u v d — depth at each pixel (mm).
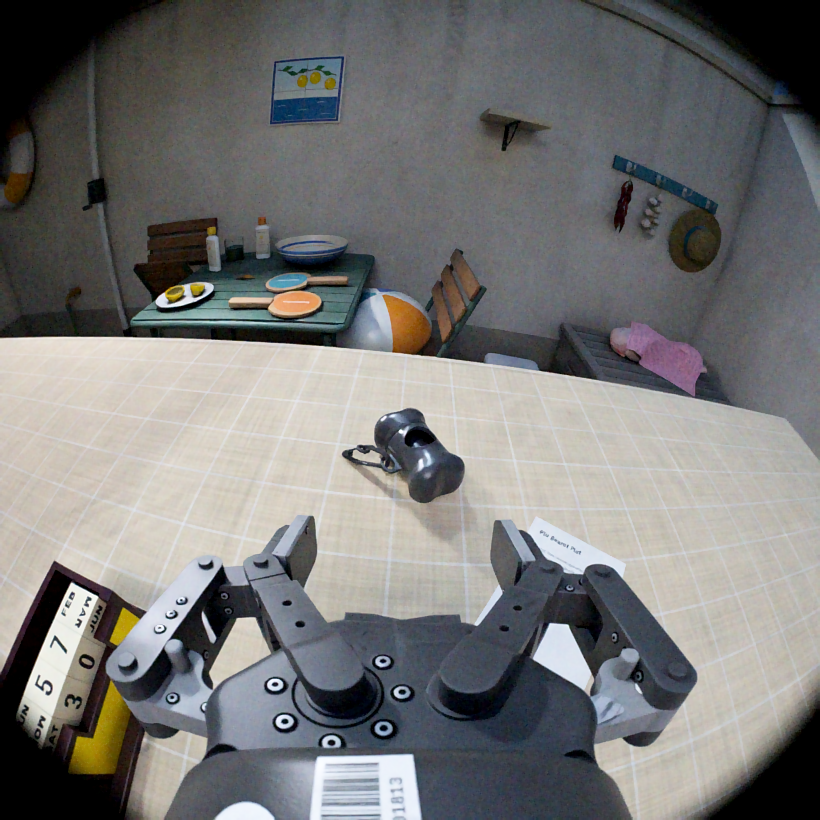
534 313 1562
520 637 68
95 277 1394
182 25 654
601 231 1276
